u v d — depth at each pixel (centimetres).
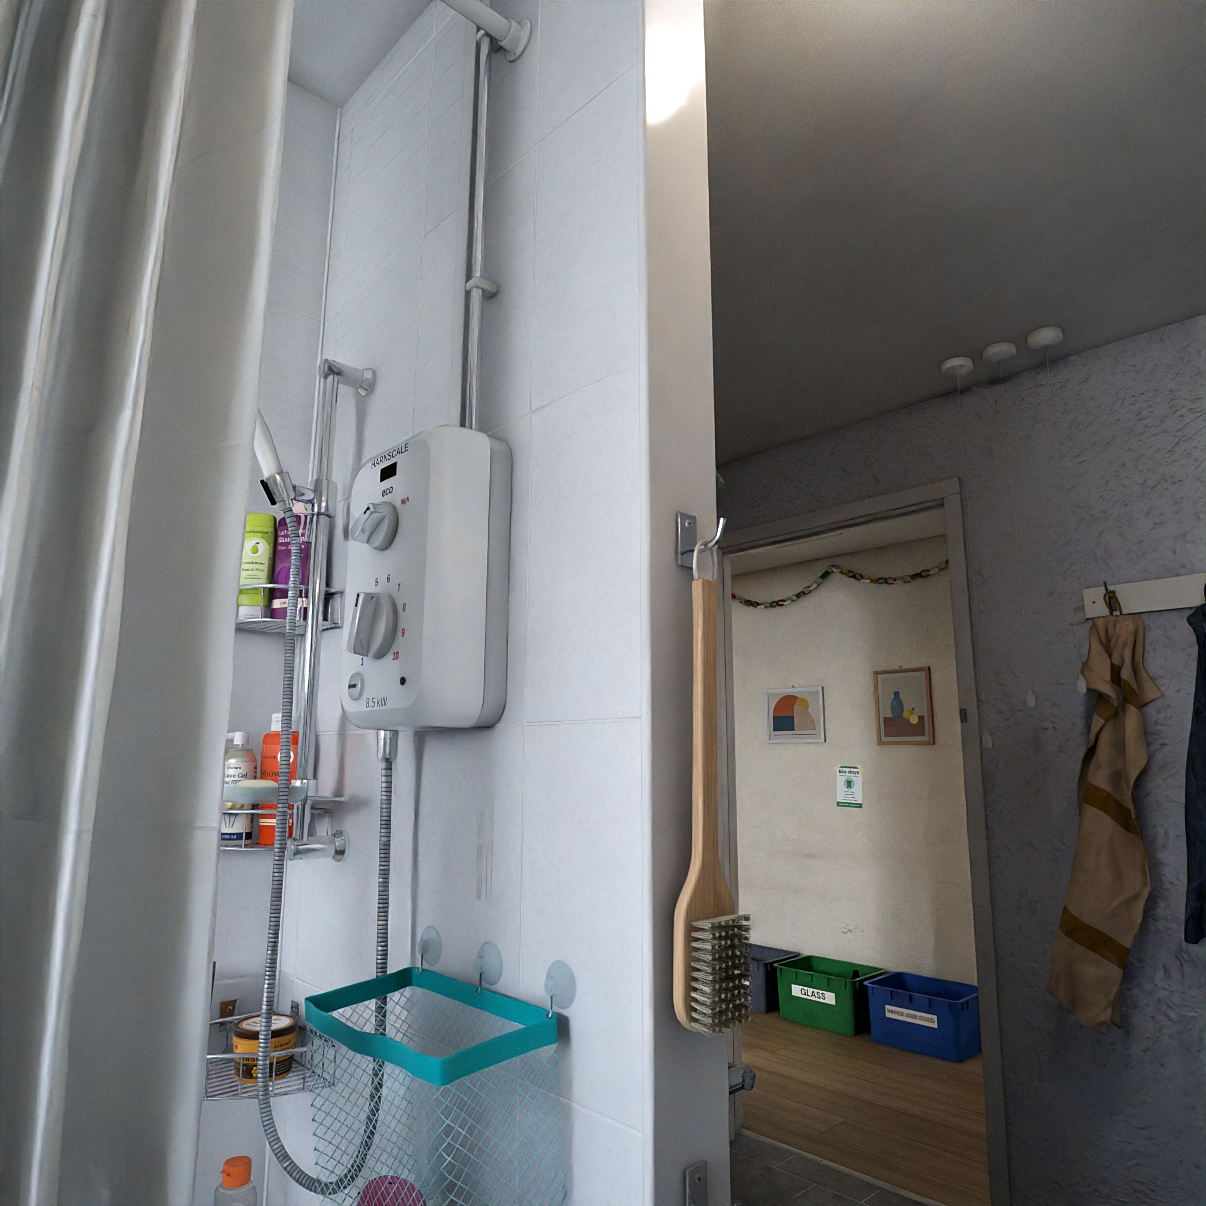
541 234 95.1
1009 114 146.0
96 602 58.7
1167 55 132.6
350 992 87.4
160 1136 59.6
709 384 85.7
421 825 97.2
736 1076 80.1
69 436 67.7
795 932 453.7
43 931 56.4
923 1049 362.3
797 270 194.3
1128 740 198.4
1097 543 222.9
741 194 168.0
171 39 69.1
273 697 124.3
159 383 74.0
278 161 71.6
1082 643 222.5
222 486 67.3
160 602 69.1
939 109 145.1
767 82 139.7
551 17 99.7
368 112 136.3
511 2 107.2
